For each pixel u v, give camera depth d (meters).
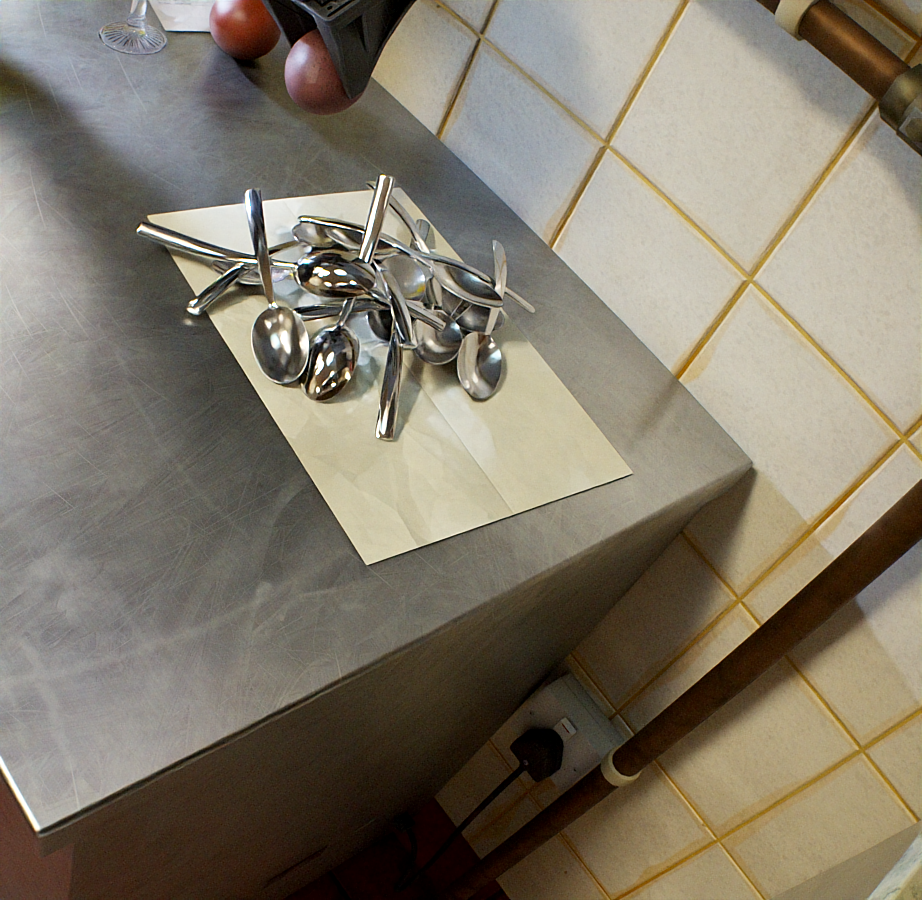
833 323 0.620
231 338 0.589
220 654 0.469
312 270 0.593
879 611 0.668
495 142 0.784
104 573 0.472
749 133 0.613
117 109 0.694
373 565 0.528
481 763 1.126
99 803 0.408
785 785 0.789
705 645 0.808
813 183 0.593
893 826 0.715
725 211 0.651
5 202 0.599
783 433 0.681
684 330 0.715
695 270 0.688
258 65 0.793
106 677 0.442
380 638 0.504
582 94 0.701
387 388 0.586
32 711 0.421
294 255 0.654
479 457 0.599
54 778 0.407
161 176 0.662
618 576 0.745
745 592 0.759
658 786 0.911
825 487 0.669
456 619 0.527
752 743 0.803
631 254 0.725
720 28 0.596
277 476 0.542
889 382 0.603
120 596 0.468
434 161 0.785
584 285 0.748
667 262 0.703
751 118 0.607
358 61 0.605
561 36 0.694
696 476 0.660
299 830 0.800
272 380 0.578
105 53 0.736
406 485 0.567
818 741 0.748
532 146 0.757
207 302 0.589
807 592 0.647
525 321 0.696
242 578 0.497
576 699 0.932
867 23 0.521
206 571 0.492
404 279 0.652
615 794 0.963
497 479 0.593
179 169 0.673
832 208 0.589
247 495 0.528
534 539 0.577
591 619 0.830
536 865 1.115
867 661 0.689
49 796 0.402
